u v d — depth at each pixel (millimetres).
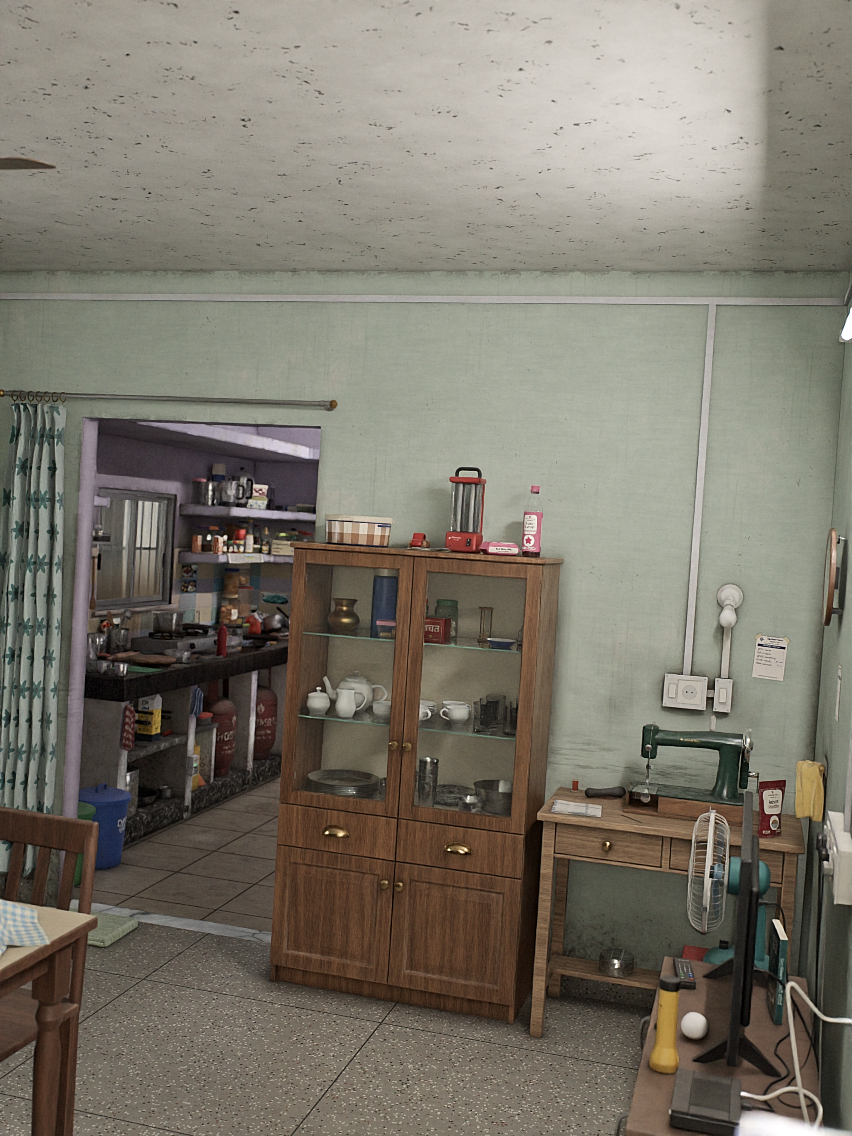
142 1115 3259
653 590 4221
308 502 8482
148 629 7217
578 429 4285
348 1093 3460
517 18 2224
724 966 3051
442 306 4417
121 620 6899
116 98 2793
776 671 4108
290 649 4198
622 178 3161
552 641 4258
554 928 4277
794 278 4071
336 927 4168
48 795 4849
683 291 4175
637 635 4239
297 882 4208
